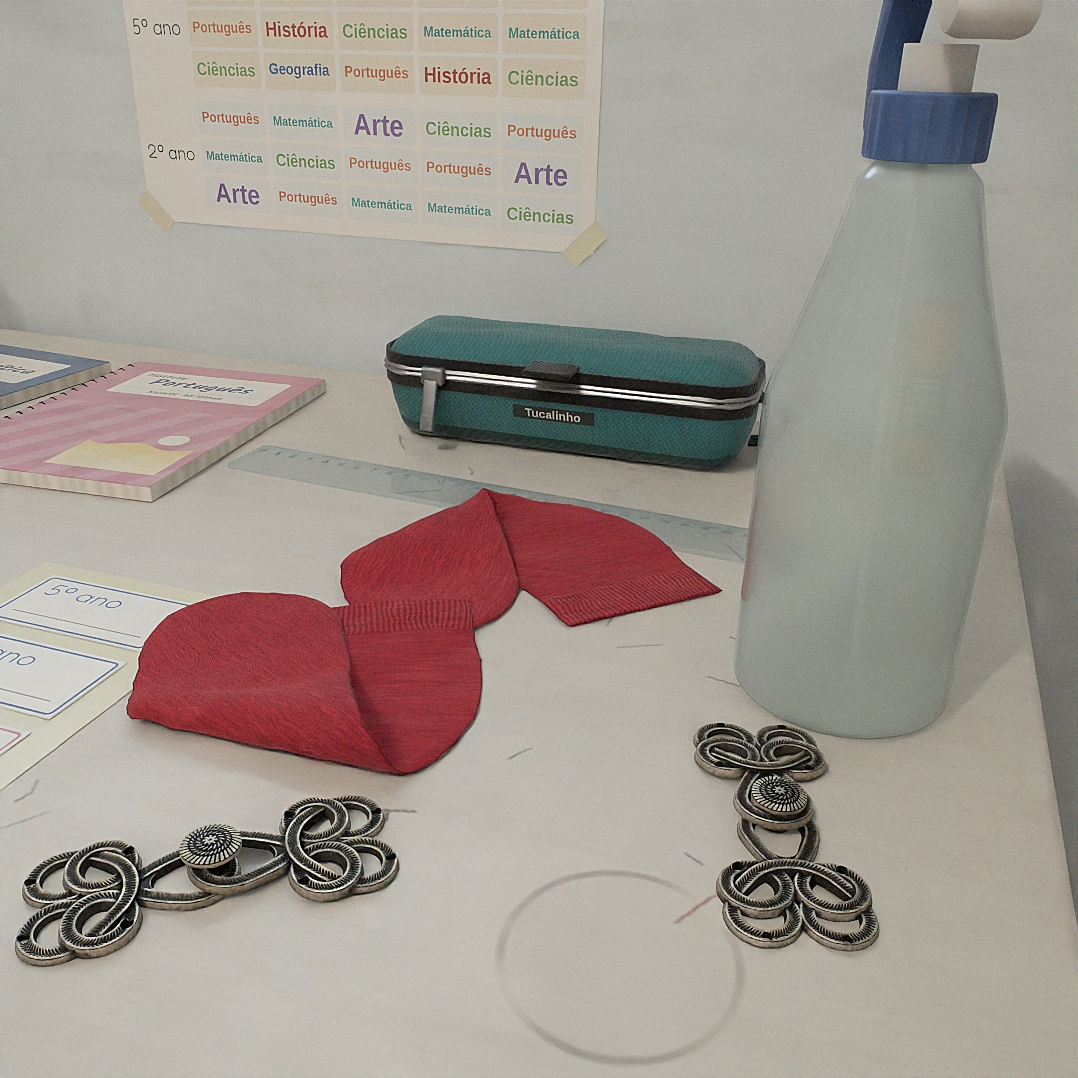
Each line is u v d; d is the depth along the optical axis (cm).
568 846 29.4
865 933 26.5
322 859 28.4
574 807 30.9
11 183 79.5
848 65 57.9
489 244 68.7
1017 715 35.9
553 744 33.7
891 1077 22.8
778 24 58.2
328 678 35.3
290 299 75.3
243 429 58.9
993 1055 23.4
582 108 63.4
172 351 77.3
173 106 72.4
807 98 59.2
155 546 46.7
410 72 66.0
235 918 26.6
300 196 71.8
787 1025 24.0
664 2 59.7
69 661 37.5
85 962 25.2
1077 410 60.8
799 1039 23.7
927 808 31.2
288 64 68.5
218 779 31.7
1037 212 57.6
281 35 67.9
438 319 61.2
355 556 44.0
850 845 29.7
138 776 31.8
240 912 26.8
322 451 58.4
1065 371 60.2
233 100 70.7
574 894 27.7
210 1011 24.0
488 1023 23.9
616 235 65.8
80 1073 22.5
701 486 54.8
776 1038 23.7
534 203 66.6
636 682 37.2
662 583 43.9
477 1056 23.1
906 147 28.6
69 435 57.2
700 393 53.5
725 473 56.6
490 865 28.6
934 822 30.6
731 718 35.3
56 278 81.6
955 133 28.3
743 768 32.1
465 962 25.5
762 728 34.4
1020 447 62.6
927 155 28.5
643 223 64.9
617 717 35.2
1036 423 61.8
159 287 78.7
